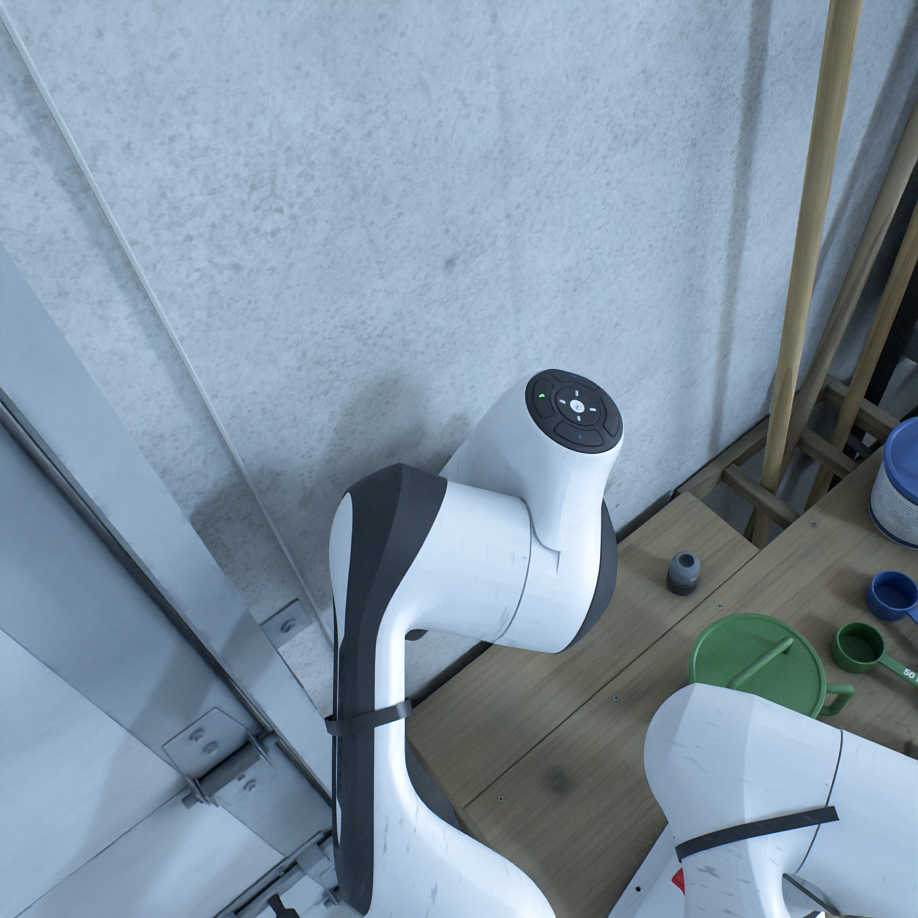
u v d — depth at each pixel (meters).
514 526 0.539
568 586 0.538
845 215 1.034
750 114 0.770
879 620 1.071
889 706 1.010
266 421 0.615
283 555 0.728
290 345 0.585
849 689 0.932
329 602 0.822
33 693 0.549
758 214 0.894
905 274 1.079
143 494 0.453
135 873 0.786
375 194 0.551
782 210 0.923
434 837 0.489
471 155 0.584
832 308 1.198
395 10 0.480
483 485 0.600
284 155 0.491
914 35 0.873
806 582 1.109
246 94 0.454
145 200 0.454
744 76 0.729
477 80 0.548
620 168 0.698
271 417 0.616
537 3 0.540
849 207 1.028
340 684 0.516
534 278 0.715
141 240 0.467
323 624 0.825
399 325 0.643
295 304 0.565
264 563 0.718
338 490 0.721
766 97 0.770
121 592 0.542
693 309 0.932
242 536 0.677
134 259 0.462
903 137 0.910
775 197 0.895
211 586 0.537
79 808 0.663
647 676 1.057
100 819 0.691
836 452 1.243
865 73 0.856
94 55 0.395
